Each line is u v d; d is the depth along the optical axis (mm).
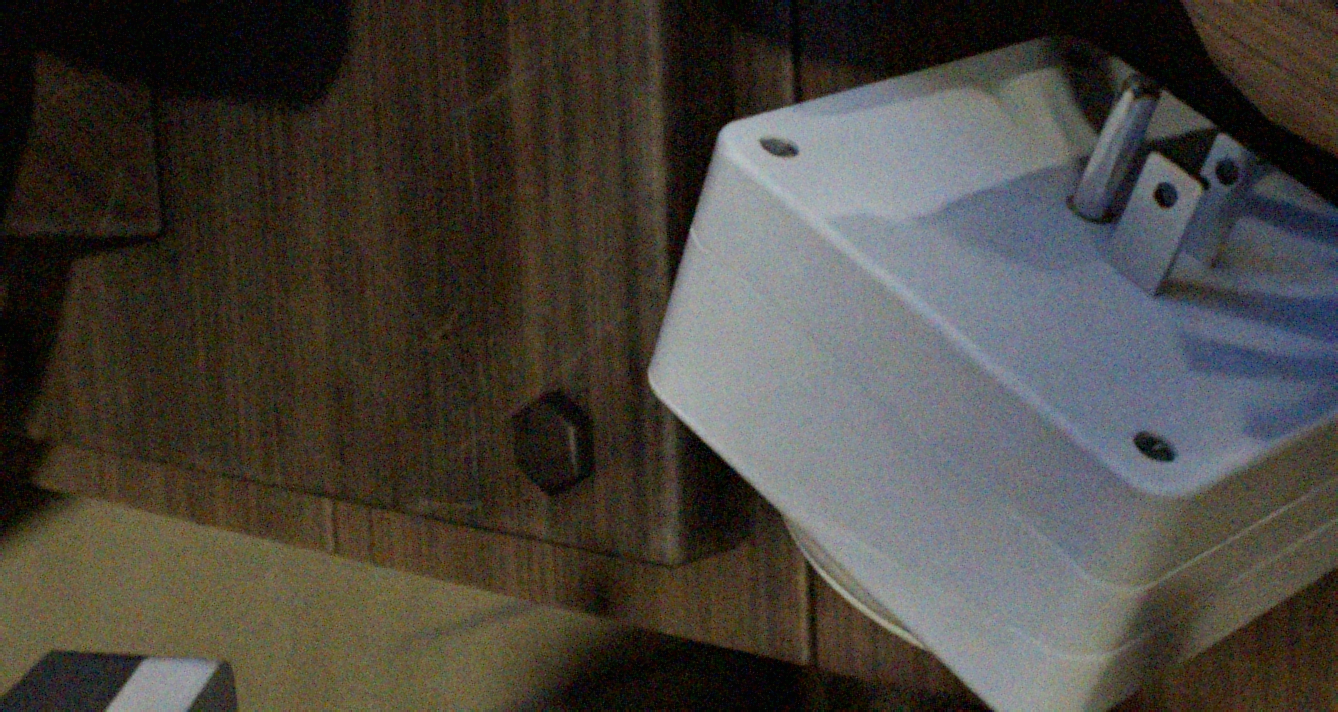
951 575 240
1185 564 231
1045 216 254
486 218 365
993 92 276
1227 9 179
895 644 344
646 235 340
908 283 235
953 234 246
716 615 371
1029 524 229
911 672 342
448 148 370
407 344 385
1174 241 241
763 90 347
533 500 367
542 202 355
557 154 351
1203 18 181
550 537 366
